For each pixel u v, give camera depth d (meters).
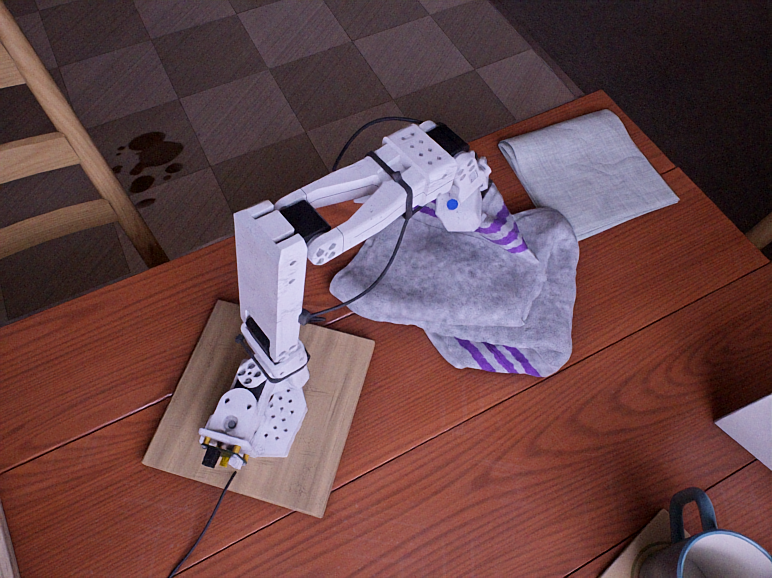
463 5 2.033
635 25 1.988
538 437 0.568
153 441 0.550
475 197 0.496
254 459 0.542
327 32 1.959
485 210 0.605
